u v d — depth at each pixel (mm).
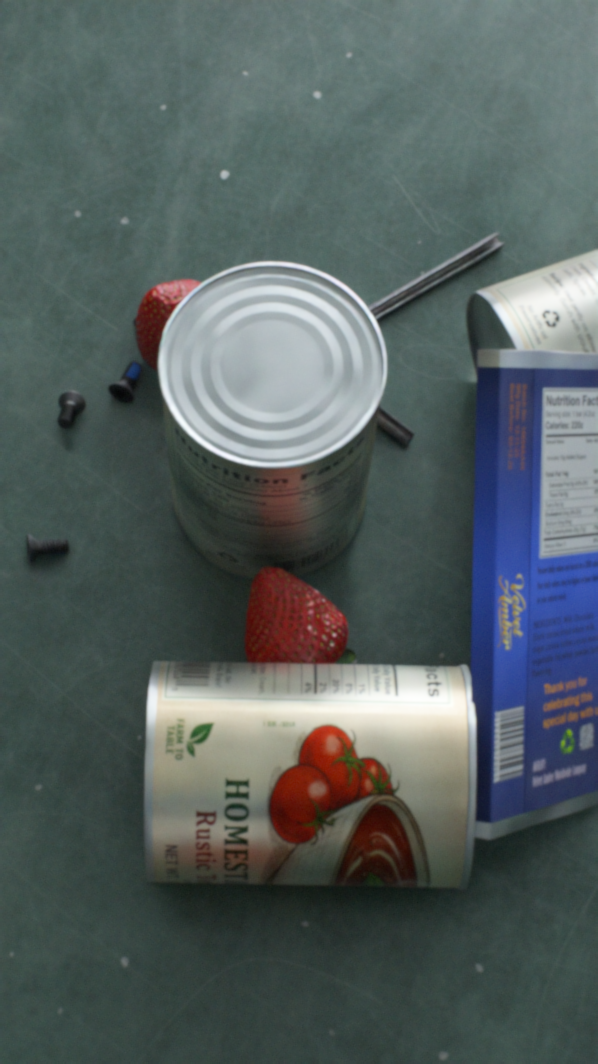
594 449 732
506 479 685
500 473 682
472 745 682
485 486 684
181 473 735
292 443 690
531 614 702
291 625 742
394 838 683
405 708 690
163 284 784
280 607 742
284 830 682
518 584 695
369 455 736
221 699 692
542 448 702
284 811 680
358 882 703
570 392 716
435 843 684
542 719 712
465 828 682
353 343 705
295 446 690
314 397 697
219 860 690
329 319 708
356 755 681
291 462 687
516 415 688
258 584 746
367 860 689
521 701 701
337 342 705
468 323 806
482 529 686
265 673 705
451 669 713
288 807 680
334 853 687
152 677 701
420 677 704
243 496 712
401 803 680
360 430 689
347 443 688
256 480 696
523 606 698
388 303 835
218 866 693
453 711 690
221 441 690
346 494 738
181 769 680
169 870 695
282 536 745
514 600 693
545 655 712
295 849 686
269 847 686
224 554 773
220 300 711
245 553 764
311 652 742
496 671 687
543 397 701
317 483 707
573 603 725
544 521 706
